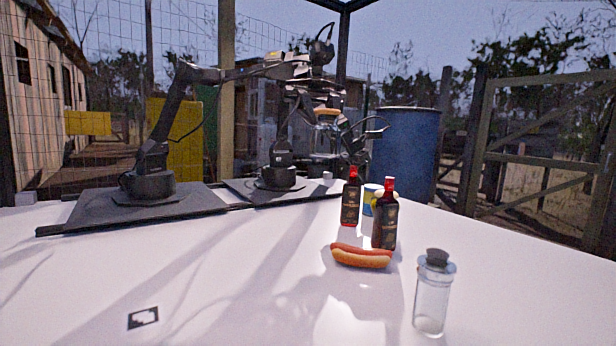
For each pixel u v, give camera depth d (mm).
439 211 970
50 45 4932
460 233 767
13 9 3264
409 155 2280
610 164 2220
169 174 829
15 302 392
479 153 3033
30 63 3778
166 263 520
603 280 552
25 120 3469
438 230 781
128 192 816
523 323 410
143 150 778
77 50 6451
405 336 370
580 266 608
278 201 900
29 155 3546
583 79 2329
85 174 4874
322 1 1234
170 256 547
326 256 585
